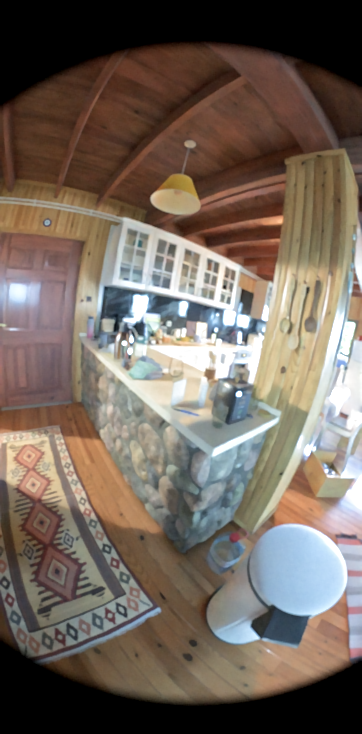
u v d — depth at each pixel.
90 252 2.043
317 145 0.567
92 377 1.939
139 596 0.652
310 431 1.125
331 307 0.782
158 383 1.198
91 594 0.587
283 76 0.220
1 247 1.364
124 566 0.804
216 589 0.748
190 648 0.412
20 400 2.020
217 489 0.877
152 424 1.059
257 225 2.256
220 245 2.901
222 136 0.868
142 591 0.683
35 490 1.090
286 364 0.984
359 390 3.424
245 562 0.500
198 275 2.795
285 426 0.998
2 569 0.479
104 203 1.890
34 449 1.473
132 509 1.226
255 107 0.549
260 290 4.210
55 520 0.940
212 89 0.418
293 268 0.898
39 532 0.812
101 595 0.600
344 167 0.553
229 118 0.683
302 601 0.296
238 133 0.811
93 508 1.136
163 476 1.035
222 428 0.815
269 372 1.059
